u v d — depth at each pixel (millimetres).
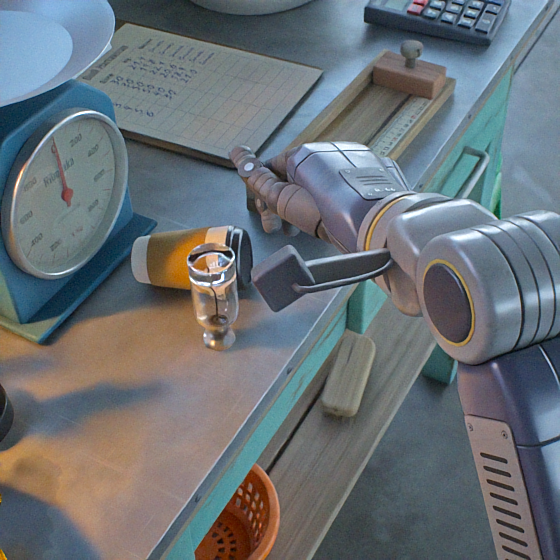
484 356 425
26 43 768
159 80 1133
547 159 2341
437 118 1070
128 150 1040
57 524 696
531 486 424
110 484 720
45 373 804
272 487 1232
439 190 1162
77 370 806
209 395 782
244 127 1056
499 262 416
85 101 802
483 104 1140
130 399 781
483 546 1564
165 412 770
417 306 477
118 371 804
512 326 417
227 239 829
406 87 1075
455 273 425
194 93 1110
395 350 1534
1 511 705
